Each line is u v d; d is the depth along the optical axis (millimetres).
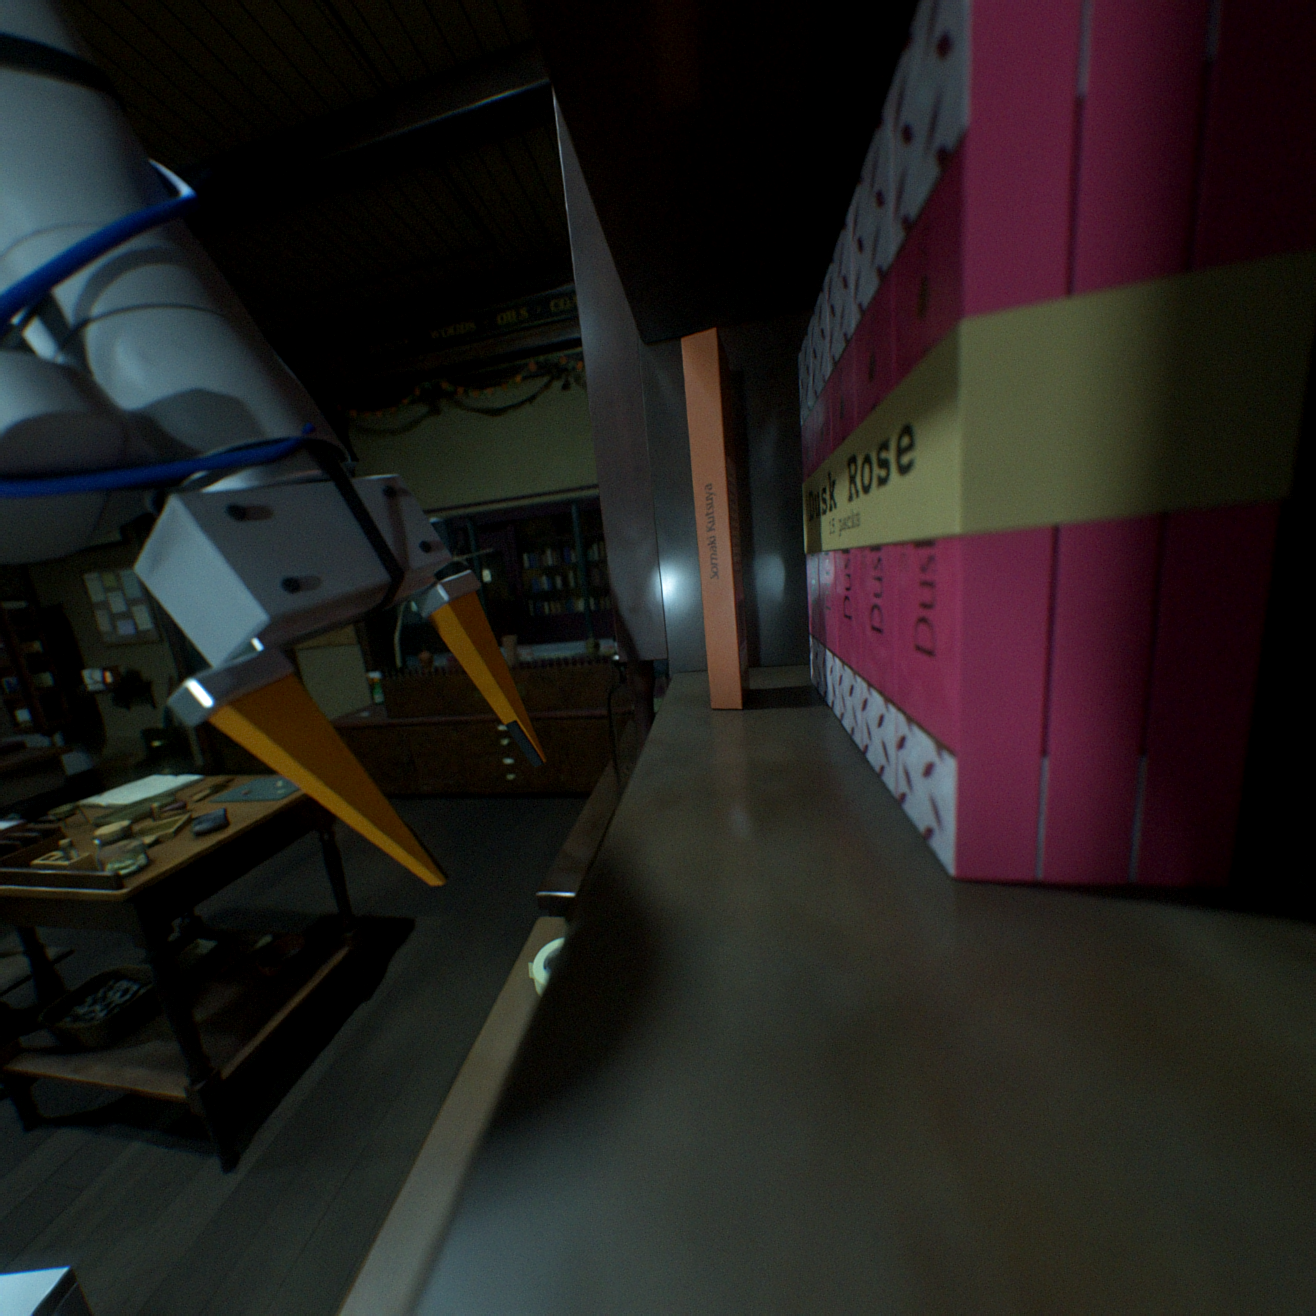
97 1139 1110
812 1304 59
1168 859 117
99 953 1749
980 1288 59
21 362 111
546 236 2180
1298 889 111
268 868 2205
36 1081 1271
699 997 102
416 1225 284
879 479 163
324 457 183
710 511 278
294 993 1218
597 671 2362
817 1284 60
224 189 1647
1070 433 103
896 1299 58
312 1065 1232
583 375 2659
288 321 2608
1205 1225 62
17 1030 1443
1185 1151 69
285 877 2115
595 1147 77
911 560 142
